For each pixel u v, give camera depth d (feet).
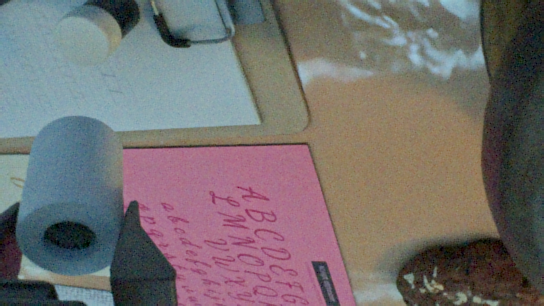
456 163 1.116
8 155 1.434
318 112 1.127
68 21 0.965
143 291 0.700
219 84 1.121
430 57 0.997
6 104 1.305
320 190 1.239
